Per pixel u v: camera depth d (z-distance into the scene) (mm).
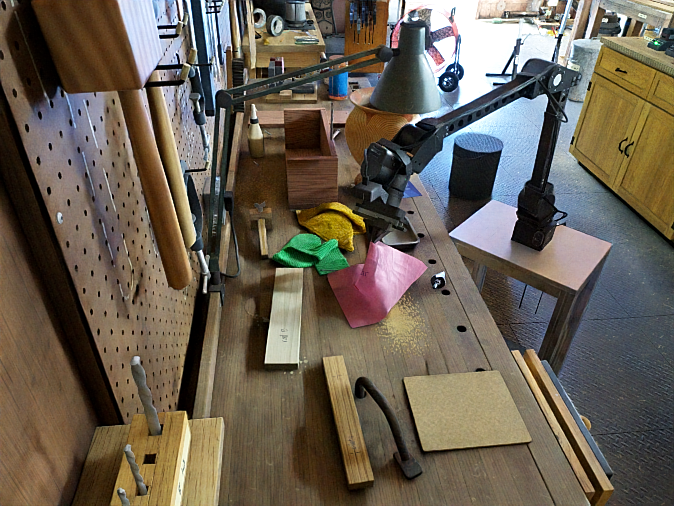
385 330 1062
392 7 7177
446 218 3126
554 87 1181
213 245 1446
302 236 1336
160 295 722
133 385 580
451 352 1016
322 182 1416
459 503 763
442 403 908
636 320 2406
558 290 1415
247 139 1860
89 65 389
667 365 2176
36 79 381
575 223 3113
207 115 1162
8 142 355
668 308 2482
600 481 798
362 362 988
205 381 885
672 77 2733
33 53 378
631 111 3066
